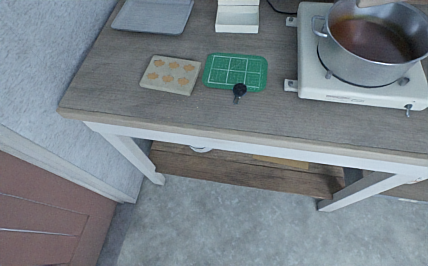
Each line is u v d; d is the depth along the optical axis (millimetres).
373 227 1222
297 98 598
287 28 727
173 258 1211
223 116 586
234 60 671
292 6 777
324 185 1130
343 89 541
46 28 638
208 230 1267
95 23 830
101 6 850
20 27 568
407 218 1232
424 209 1249
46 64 652
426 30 513
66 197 937
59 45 688
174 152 1264
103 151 978
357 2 447
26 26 582
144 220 1311
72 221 1003
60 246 950
